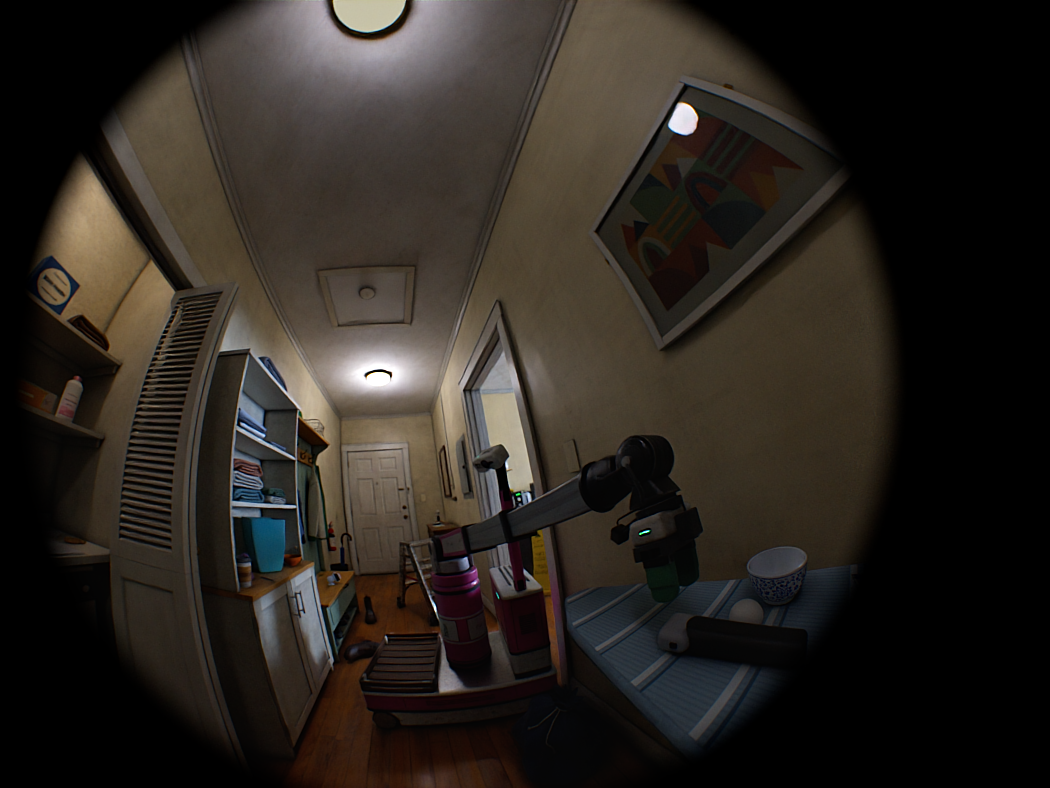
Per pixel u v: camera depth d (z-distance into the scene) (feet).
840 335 0.370
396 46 1.477
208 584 1.572
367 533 11.305
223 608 1.503
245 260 3.771
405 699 1.765
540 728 1.076
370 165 3.207
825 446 0.447
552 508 1.424
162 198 1.307
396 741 1.276
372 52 1.490
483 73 1.985
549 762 0.725
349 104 2.135
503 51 1.655
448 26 1.294
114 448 1.415
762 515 0.744
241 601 1.641
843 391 0.370
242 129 1.815
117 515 0.935
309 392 8.577
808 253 0.450
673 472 1.514
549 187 2.727
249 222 3.347
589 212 2.169
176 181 1.415
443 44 1.536
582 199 2.214
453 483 9.848
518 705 1.727
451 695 1.837
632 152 1.388
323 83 1.711
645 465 0.869
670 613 0.676
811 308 0.505
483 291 5.616
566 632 2.446
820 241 0.367
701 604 0.607
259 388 3.969
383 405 12.910
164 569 0.996
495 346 5.552
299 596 2.859
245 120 1.716
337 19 0.921
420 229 4.697
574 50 1.308
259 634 1.514
